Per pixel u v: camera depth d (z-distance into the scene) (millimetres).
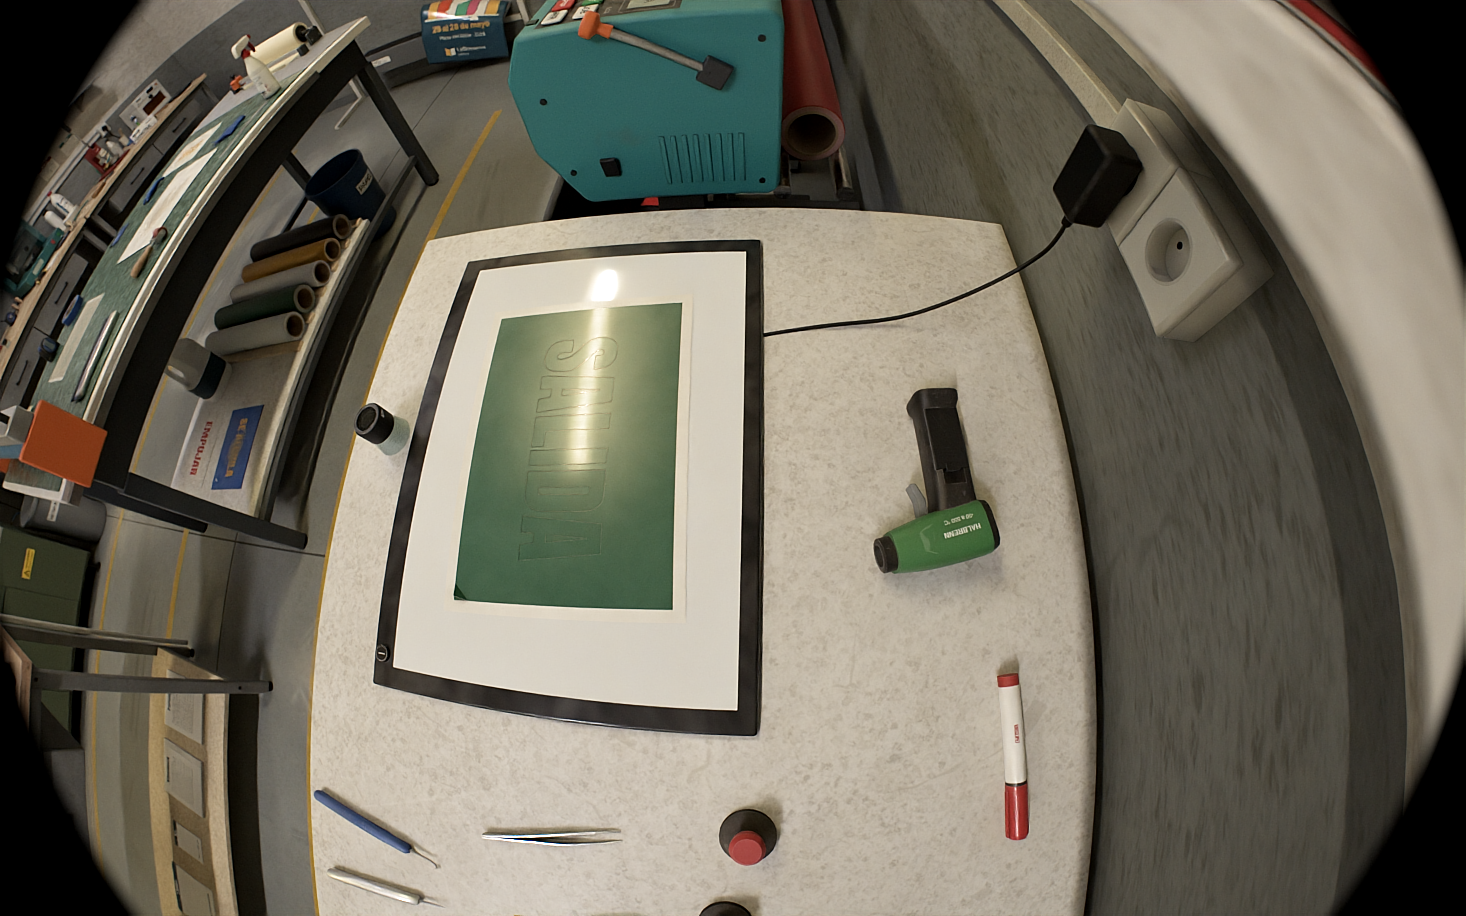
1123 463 327
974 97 517
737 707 326
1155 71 216
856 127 1255
